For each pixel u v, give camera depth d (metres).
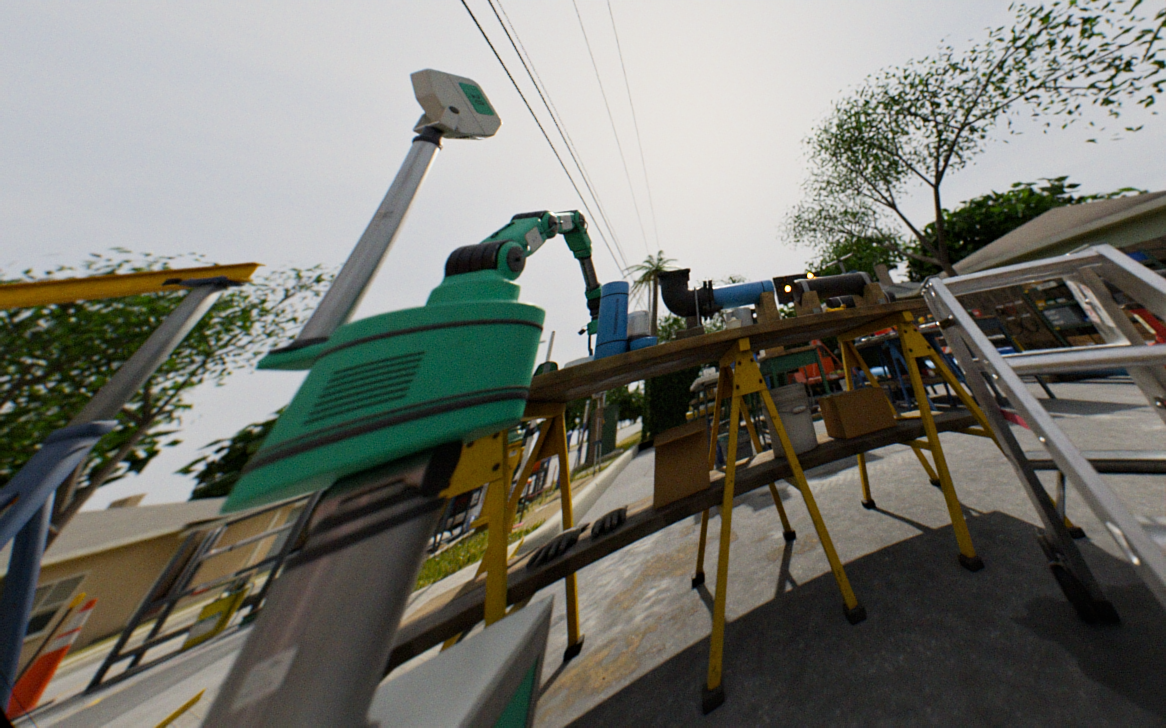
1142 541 0.629
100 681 5.774
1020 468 1.023
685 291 1.516
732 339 1.333
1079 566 0.984
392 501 0.670
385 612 0.635
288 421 0.652
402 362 0.686
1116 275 0.919
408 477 0.696
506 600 1.055
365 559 0.632
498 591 0.969
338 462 0.611
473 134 1.245
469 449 1.084
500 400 0.748
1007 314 7.809
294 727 0.565
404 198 0.997
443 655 0.787
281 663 0.578
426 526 0.692
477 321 0.762
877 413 1.576
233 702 0.566
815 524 1.141
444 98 1.201
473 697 0.603
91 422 2.686
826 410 1.628
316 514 0.670
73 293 3.065
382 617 0.632
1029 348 7.562
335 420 0.637
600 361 1.203
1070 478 0.729
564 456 1.588
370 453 0.622
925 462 1.876
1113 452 1.021
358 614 0.615
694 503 1.205
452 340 0.727
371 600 0.625
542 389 1.171
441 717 0.593
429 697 0.661
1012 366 0.819
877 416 1.569
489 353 0.756
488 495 3.855
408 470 0.701
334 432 0.628
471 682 0.645
